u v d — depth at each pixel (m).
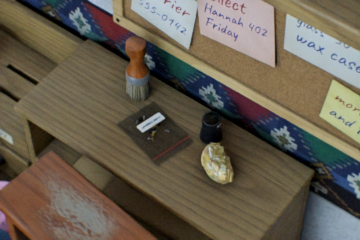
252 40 1.079
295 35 1.026
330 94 1.056
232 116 1.236
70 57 1.292
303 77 1.070
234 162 1.184
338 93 1.046
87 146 1.199
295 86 1.091
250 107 1.196
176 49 1.189
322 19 0.705
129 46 1.173
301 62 1.055
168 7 1.142
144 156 1.190
